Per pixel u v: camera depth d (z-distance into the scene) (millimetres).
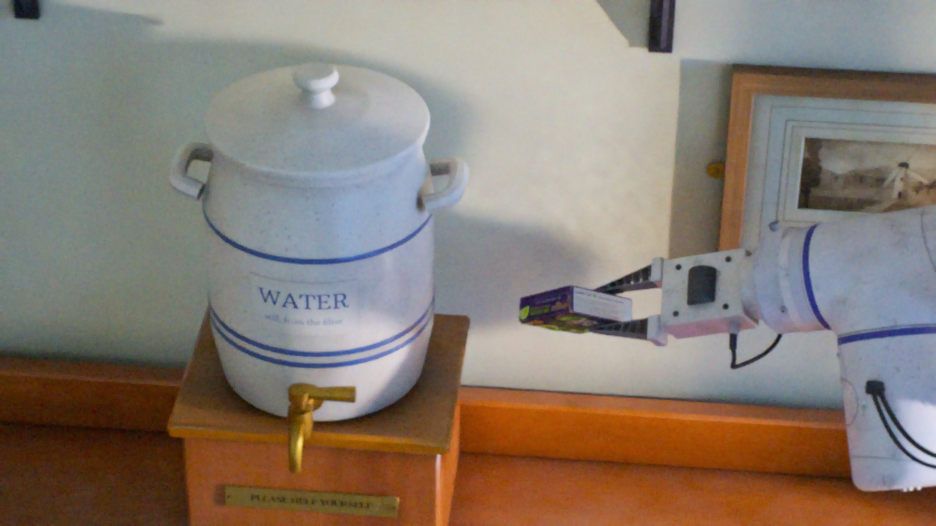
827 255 2077
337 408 2166
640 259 2347
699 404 2405
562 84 2245
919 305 2044
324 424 2181
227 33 2249
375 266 2086
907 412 2032
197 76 2279
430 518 2231
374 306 2109
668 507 2372
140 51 2270
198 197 2120
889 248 2045
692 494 2391
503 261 2364
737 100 2213
